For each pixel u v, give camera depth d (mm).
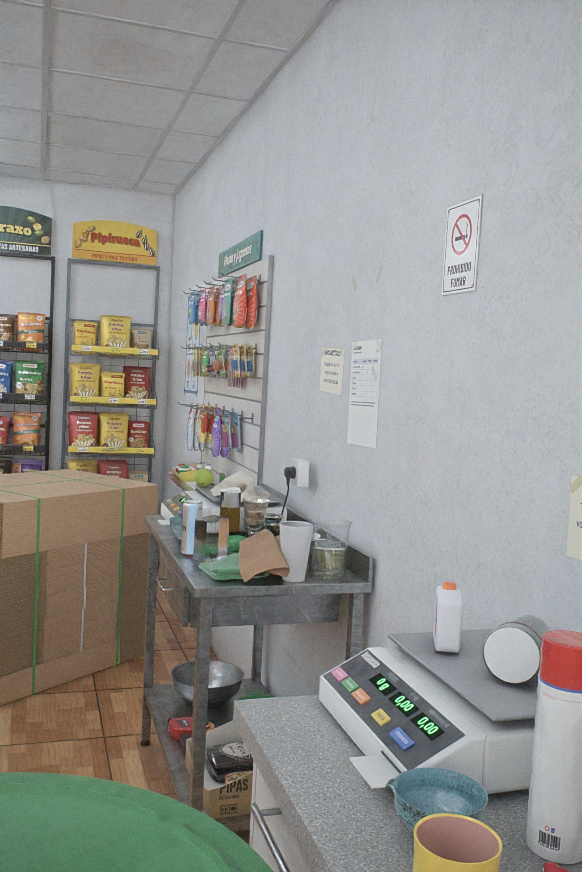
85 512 3513
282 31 2809
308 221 2774
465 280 1733
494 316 1625
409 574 1957
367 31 2312
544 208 1474
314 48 2765
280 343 3052
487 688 1164
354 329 2342
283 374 3003
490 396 1631
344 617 2353
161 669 3730
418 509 1921
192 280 4845
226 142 4053
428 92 1933
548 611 1428
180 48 3008
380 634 2108
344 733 1251
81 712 3226
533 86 1518
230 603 2156
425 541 1882
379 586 2123
